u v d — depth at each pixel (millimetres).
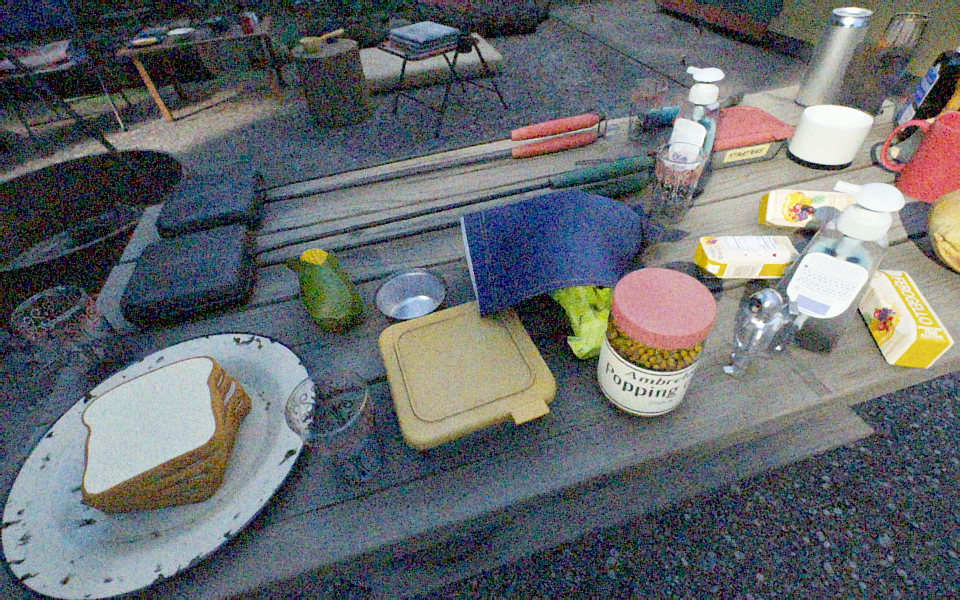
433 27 2530
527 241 421
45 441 409
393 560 717
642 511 748
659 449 388
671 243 594
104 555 340
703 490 767
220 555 347
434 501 367
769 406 411
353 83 2748
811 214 565
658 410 389
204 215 638
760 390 424
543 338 500
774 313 378
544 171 756
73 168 2005
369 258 610
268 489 364
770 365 444
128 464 348
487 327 432
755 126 711
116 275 617
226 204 651
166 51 3525
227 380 425
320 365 479
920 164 615
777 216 575
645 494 767
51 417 451
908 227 588
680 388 373
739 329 407
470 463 389
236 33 2928
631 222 500
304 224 685
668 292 355
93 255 1509
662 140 812
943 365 443
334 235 591
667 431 399
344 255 619
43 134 3070
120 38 3475
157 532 360
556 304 524
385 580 697
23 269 1429
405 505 366
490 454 394
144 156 2032
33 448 403
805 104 868
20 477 384
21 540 347
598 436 400
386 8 5161
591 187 661
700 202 663
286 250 635
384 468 390
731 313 497
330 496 375
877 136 774
